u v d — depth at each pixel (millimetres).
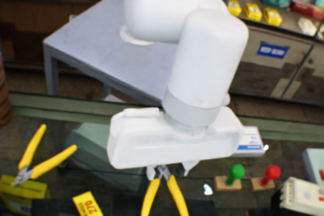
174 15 355
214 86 342
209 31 306
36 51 1712
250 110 2067
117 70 838
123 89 841
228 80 349
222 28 305
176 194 480
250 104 2108
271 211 498
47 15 1530
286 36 1691
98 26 957
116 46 907
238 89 2018
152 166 440
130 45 924
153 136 389
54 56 880
